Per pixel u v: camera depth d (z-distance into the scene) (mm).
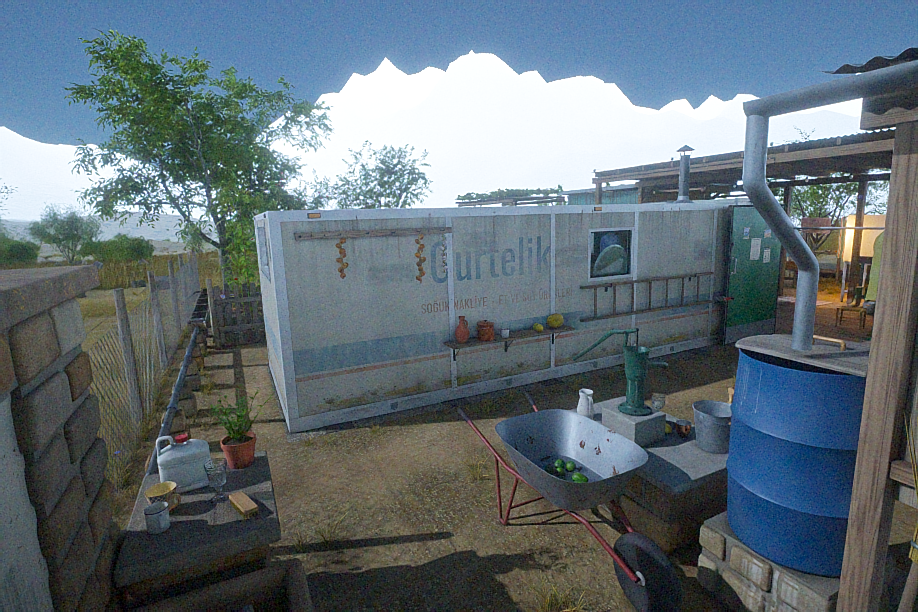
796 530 1879
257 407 4829
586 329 5555
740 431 2048
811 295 1815
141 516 1884
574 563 2517
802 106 1427
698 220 6123
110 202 10726
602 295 5585
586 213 5307
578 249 5330
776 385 1870
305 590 1661
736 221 6241
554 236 5155
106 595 1549
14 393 1164
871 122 1466
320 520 2699
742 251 6385
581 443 2855
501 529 2815
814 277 1803
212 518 1860
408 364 4617
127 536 1762
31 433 1176
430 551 2646
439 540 2735
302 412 4228
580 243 5330
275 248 3933
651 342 6062
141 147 11871
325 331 4218
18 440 1164
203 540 1730
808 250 1755
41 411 1209
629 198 15508
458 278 4726
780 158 6637
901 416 1501
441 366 4781
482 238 4783
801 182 9549
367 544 2719
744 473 2031
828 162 7173
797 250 1744
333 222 4115
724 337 6468
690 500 2556
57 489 1315
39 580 1188
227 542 1731
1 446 1087
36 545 1196
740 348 2124
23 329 1181
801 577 1890
